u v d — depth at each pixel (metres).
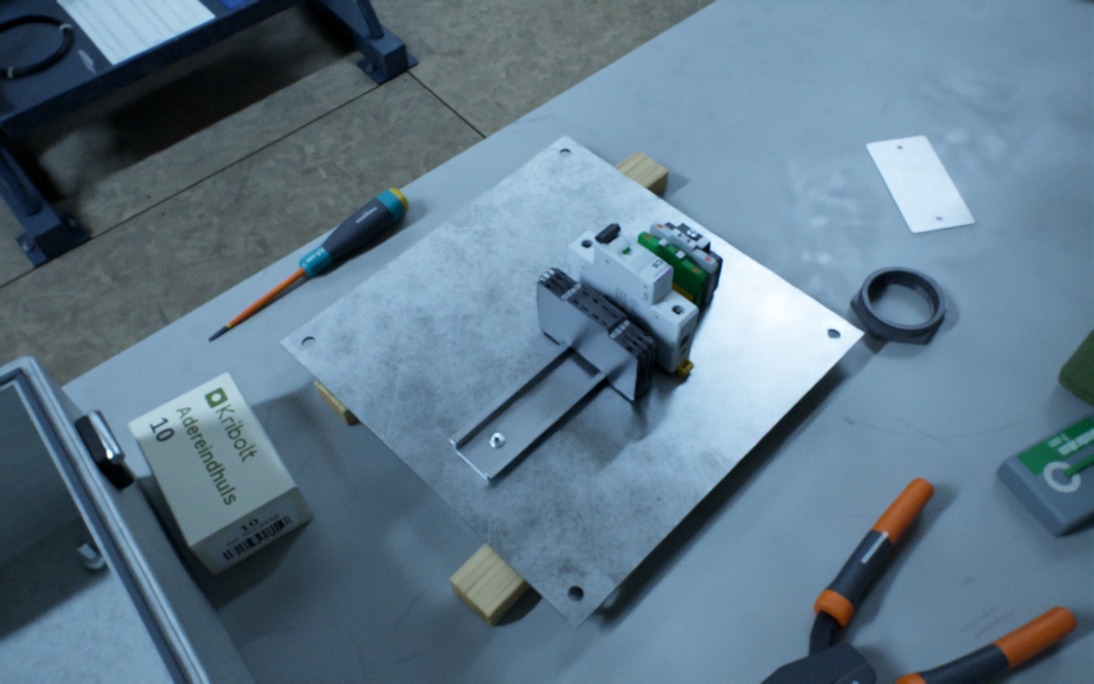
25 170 1.929
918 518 0.520
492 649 0.485
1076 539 0.512
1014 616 0.489
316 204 1.860
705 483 0.513
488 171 0.679
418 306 0.586
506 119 1.986
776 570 0.505
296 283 0.624
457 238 0.617
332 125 1.987
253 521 0.494
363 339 0.572
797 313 0.576
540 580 0.484
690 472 0.516
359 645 0.487
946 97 0.711
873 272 0.601
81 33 1.852
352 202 1.861
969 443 0.546
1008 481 0.525
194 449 0.510
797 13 0.772
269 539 0.516
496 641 0.487
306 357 0.566
